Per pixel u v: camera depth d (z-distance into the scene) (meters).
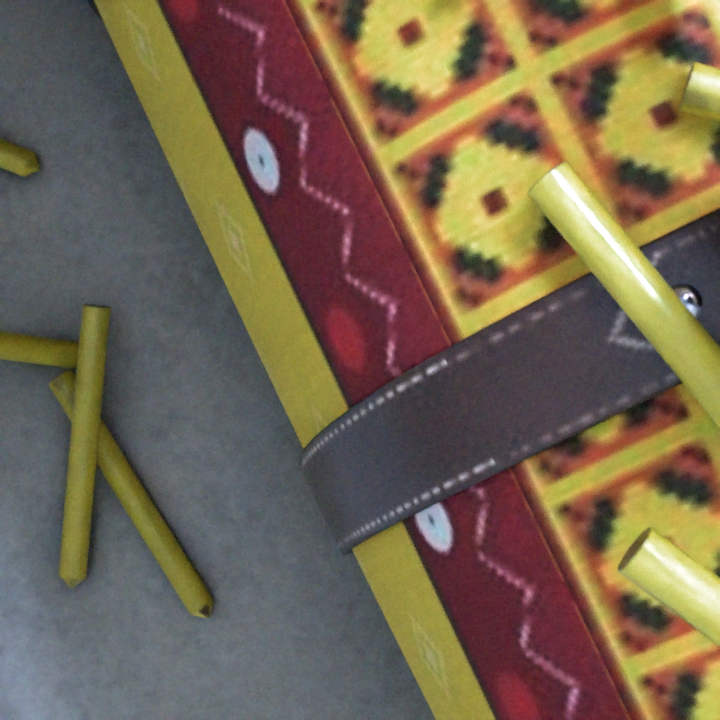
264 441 0.627
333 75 0.367
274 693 0.618
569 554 0.356
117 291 0.632
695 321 0.336
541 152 0.349
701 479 0.342
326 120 0.370
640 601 0.350
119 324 0.631
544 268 0.350
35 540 0.624
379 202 0.366
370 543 0.423
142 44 0.429
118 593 0.622
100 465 0.619
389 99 0.360
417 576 0.399
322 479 0.428
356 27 0.362
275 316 0.418
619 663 0.355
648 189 0.344
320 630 0.621
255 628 0.621
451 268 0.359
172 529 0.624
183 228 0.634
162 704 0.618
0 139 0.631
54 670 0.619
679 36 0.344
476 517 0.369
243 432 0.627
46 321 0.631
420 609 0.406
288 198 0.386
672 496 0.344
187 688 0.619
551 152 0.348
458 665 0.398
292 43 0.371
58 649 0.620
